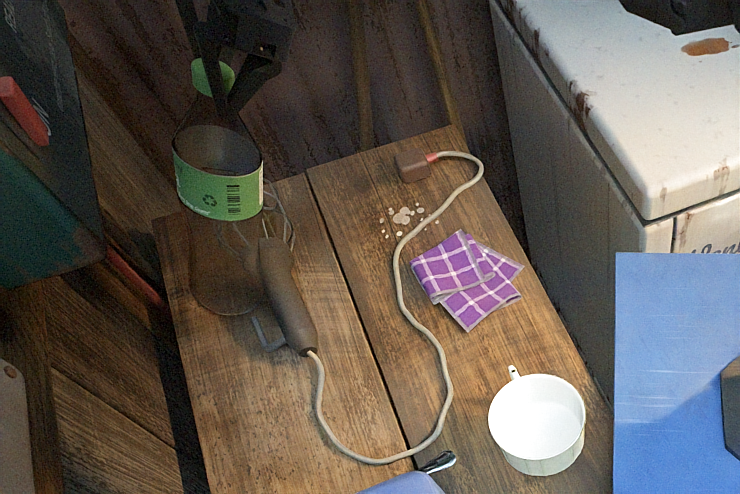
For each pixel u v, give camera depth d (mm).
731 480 617
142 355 692
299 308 694
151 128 1043
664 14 330
